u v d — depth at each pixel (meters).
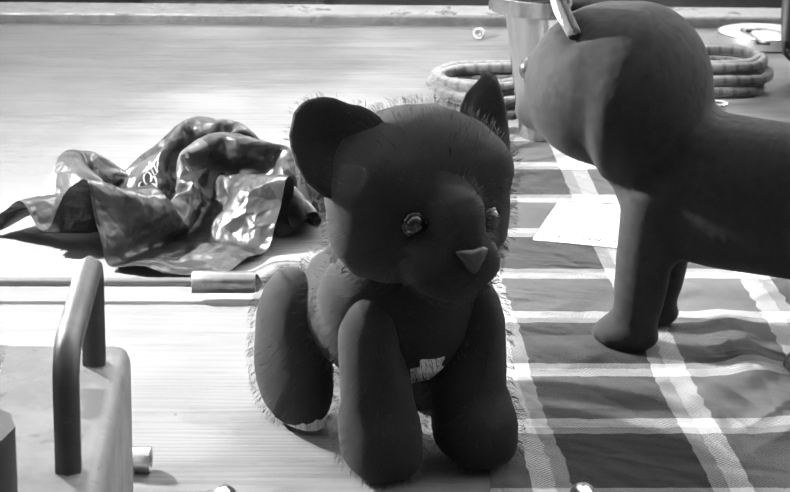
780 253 1.166
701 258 1.194
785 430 1.111
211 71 1.898
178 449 1.079
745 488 1.042
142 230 1.377
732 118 1.190
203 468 1.057
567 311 1.290
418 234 0.983
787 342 1.243
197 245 1.385
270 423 1.114
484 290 1.003
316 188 1.006
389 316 1.022
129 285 1.293
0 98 1.788
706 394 1.162
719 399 1.155
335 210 1.002
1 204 1.490
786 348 1.234
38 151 1.627
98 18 2.088
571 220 1.470
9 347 0.977
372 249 0.993
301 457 1.072
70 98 1.792
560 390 1.164
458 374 1.046
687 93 1.170
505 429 1.043
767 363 1.199
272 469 1.057
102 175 1.474
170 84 1.847
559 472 1.057
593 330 1.232
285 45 2.007
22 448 0.865
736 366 1.197
